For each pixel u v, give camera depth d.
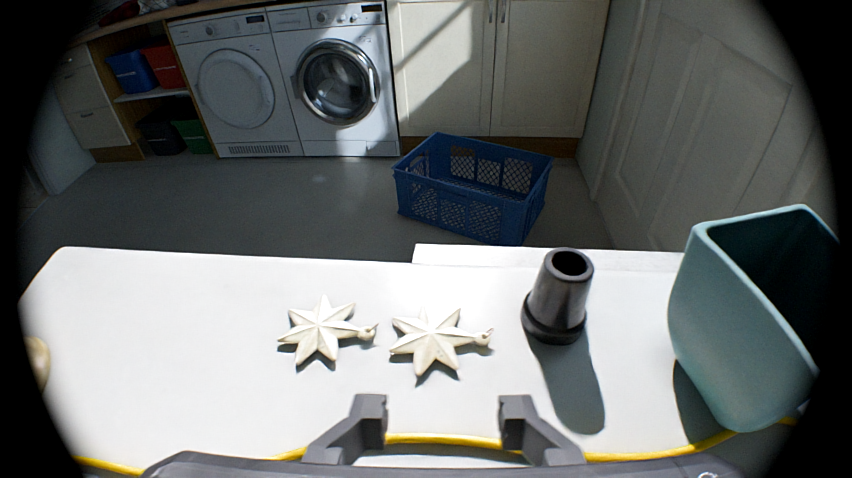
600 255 0.291
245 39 1.727
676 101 1.011
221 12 1.660
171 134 2.253
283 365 0.212
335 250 1.547
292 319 0.237
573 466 0.107
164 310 0.247
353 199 1.828
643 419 0.177
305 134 2.071
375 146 2.081
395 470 0.109
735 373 0.140
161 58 1.873
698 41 0.879
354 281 0.260
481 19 1.569
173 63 1.895
